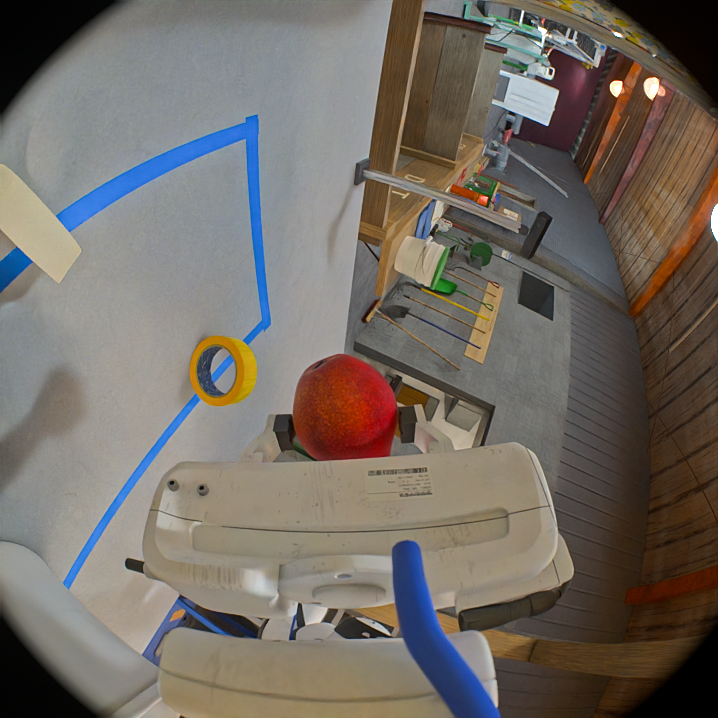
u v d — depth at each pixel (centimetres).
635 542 305.1
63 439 28.4
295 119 43.1
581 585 276.6
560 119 1476.7
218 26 20.2
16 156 11.3
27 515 22.8
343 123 55.5
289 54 32.2
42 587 17.5
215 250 43.9
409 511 13.6
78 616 18.4
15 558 17.3
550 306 588.3
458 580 10.8
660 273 484.6
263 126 38.2
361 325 453.6
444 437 18.0
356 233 91.1
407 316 496.4
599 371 482.4
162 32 15.6
